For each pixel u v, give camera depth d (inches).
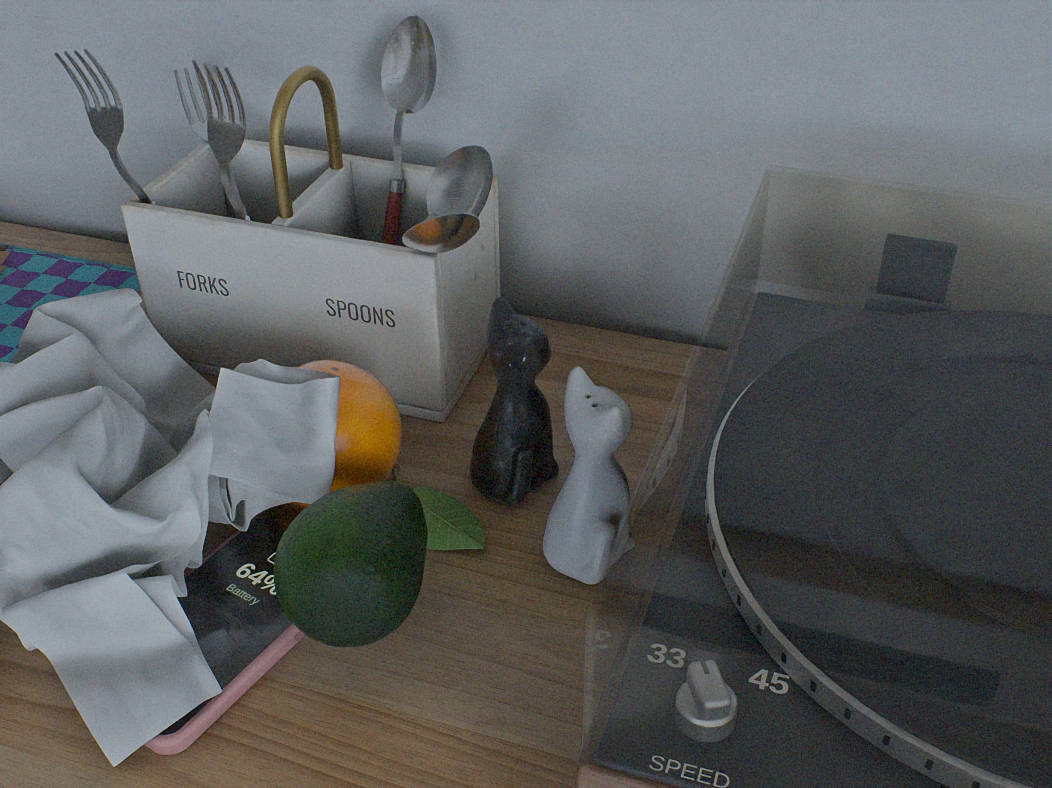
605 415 21.87
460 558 24.86
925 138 26.65
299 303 27.71
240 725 21.50
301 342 28.41
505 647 22.93
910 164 27.10
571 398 22.50
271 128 26.01
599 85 28.44
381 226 30.44
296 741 21.22
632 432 28.17
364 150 31.66
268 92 31.57
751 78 27.14
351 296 27.08
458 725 21.48
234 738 21.27
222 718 21.62
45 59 33.32
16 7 32.61
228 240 27.29
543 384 29.70
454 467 27.19
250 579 23.81
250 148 30.35
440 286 26.53
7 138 35.49
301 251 26.79
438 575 24.47
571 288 32.08
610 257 31.12
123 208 27.76
